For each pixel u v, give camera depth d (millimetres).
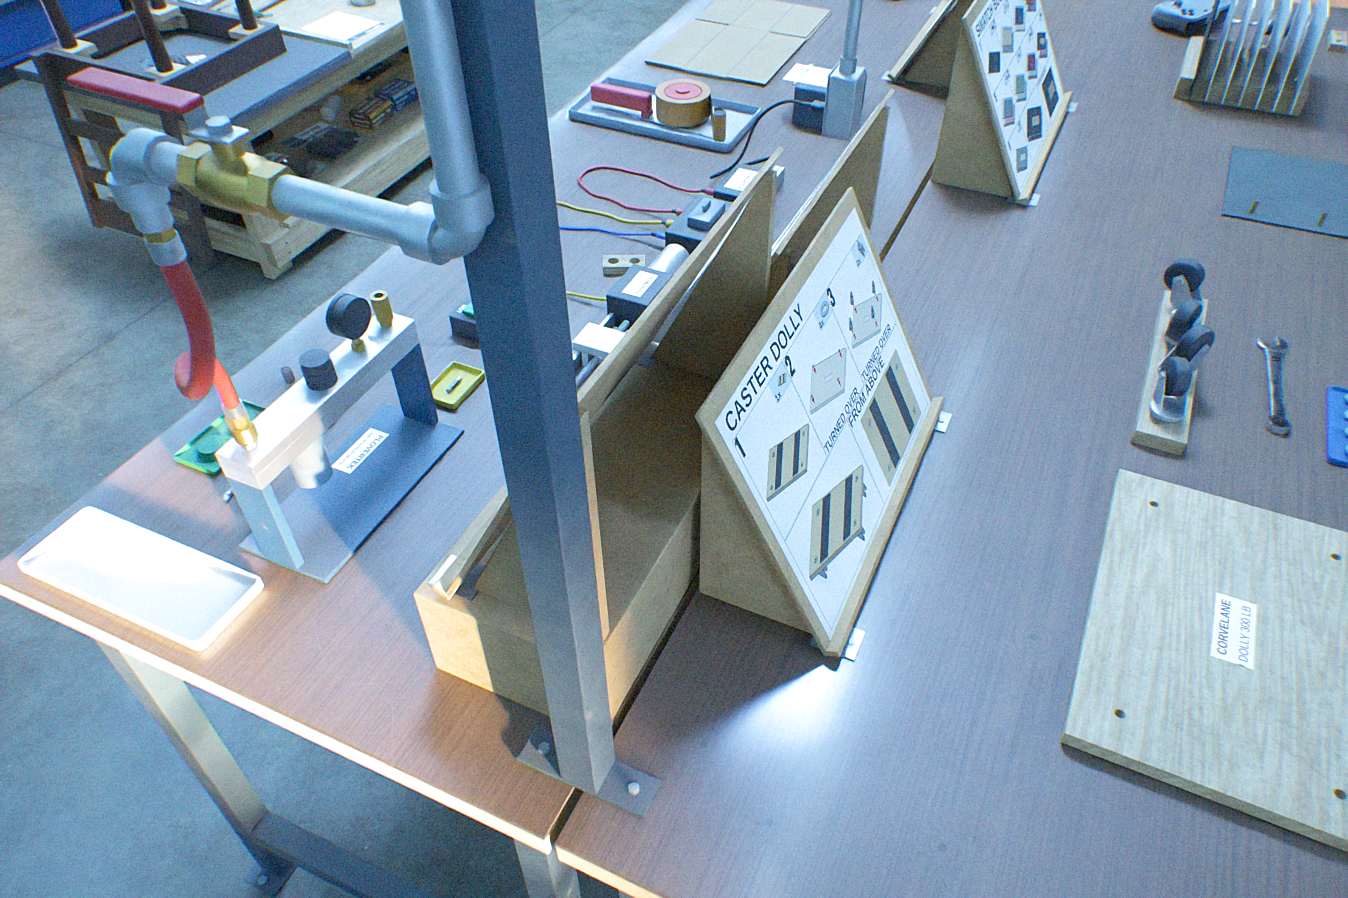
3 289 3030
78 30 4214
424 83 432
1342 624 1051
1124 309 1488
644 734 984
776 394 997
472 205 471
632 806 926
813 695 1015
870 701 1010
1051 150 1846
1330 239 1617
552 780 950
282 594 1114
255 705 1027
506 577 911
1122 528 1148
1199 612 1062
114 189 579
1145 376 1359
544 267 537
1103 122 1923
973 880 881
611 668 942
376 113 3414
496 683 1002
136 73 2635
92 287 3037
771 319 1001
